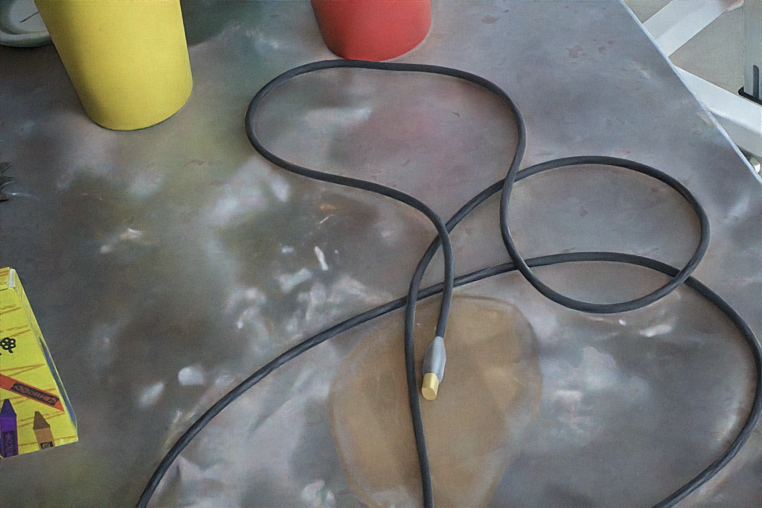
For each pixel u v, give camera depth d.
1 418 0.734
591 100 0.861
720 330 0.742
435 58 0.903
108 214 0.854
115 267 0.826
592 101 0.860
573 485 0.696
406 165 0.847
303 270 0.806
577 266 0.782
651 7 2.171
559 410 0.724
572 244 0.792
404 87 0.890
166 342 0.786
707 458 0.696
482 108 0.869
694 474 0.691
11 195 0.876
